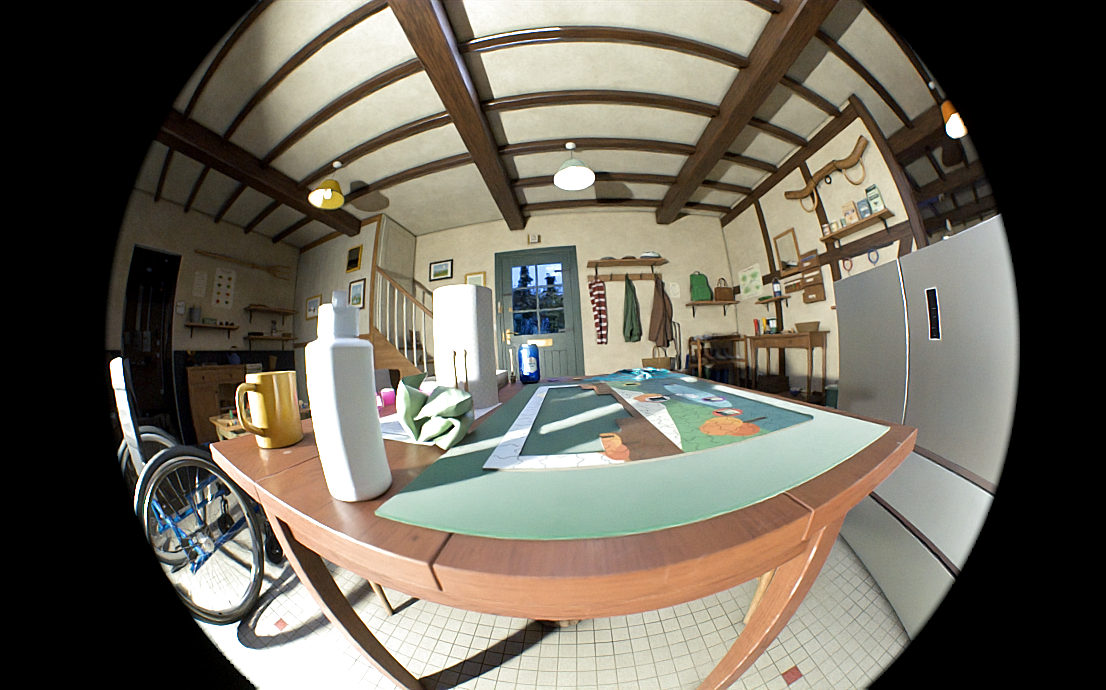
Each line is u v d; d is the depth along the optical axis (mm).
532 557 103
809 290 1798
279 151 866
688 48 771
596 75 1165
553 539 118
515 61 1009
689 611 456
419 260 3414
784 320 2248
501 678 274
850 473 93
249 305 1741
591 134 1825
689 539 102
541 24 727
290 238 2242
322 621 245
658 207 3129
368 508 127
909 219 488
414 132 1476
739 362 3237
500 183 2233
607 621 486
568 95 1314
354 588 461
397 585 154
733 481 142
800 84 685
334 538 92
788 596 130
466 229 3394
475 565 94
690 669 244
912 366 264
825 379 1596
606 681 265
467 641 390
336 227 2230
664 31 709
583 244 3335
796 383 2073
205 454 206
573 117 1610
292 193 1360
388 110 1145
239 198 989
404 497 147
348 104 909
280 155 947
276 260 2155
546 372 3342
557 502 153
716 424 257
